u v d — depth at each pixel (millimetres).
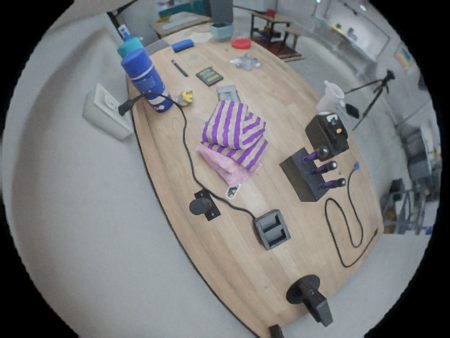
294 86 358
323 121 236
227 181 290
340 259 219
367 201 249
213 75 372
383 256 131
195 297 162
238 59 385
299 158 232
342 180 149
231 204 284
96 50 175
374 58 748
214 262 260
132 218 166
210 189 301
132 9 763
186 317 106
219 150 270
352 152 291
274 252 255
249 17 2229
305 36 1886
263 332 145
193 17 912
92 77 163
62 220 54
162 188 250
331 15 936
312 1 935
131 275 98
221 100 330
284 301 212
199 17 909
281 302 212
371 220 230
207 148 283
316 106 328
